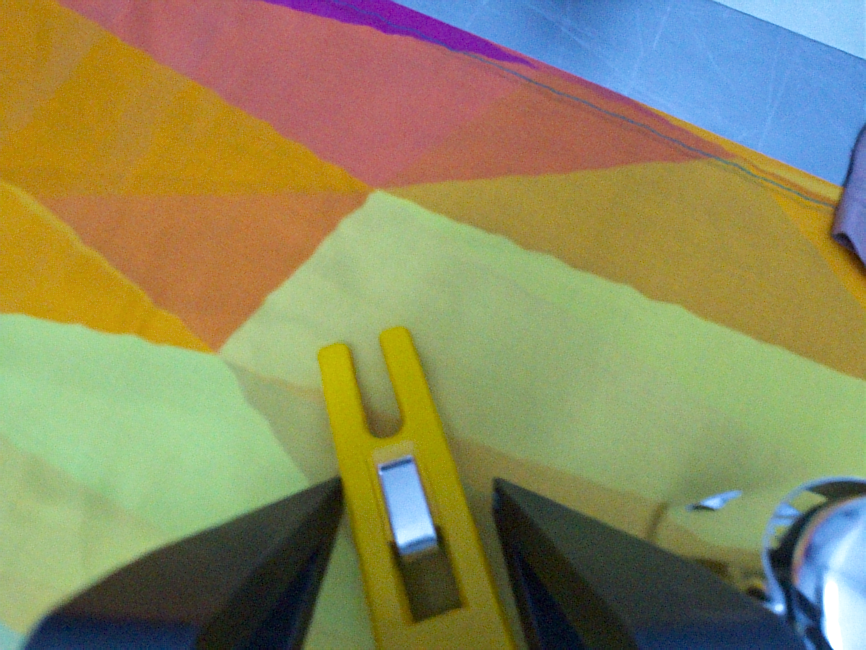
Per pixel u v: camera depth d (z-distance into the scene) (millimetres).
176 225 175
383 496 133
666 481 151
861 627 84
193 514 147
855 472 152
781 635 66
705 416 157
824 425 156
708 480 151
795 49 203
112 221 176
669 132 189
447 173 182
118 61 197
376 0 208
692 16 208
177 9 206
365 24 204
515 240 175
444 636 112
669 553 89
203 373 160
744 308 168
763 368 161
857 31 206
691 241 175
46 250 172
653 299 168
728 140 188
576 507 148
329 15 205
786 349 163
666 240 175
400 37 202
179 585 76
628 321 166
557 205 179
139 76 195
